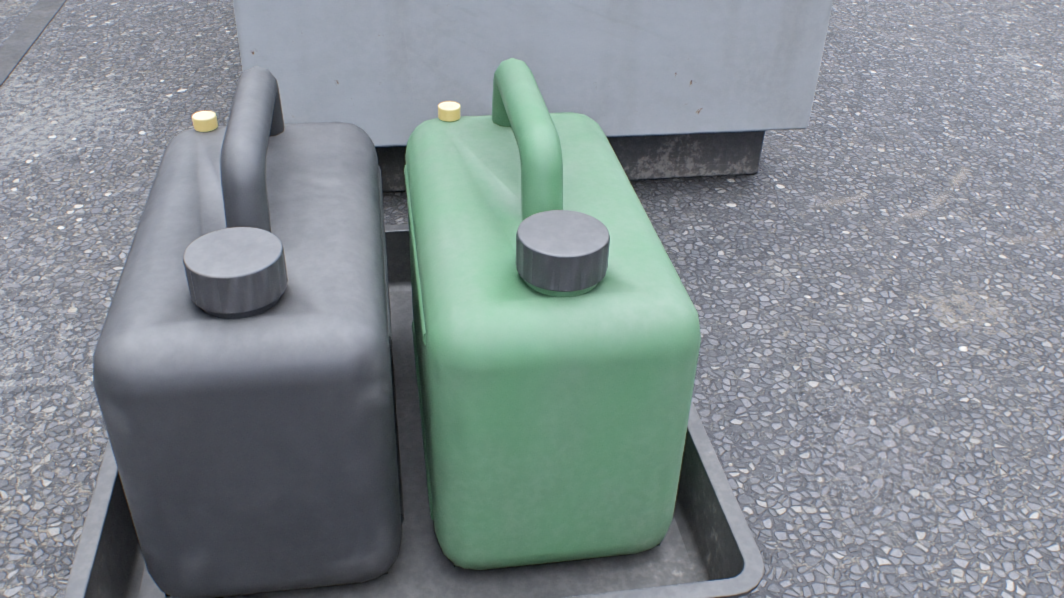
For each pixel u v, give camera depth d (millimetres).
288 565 555
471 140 670
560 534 576
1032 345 823
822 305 864
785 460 698
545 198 564
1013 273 918
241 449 502
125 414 480
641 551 606
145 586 585
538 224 521
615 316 507
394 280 859
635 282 527
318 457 513
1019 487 681
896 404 753
